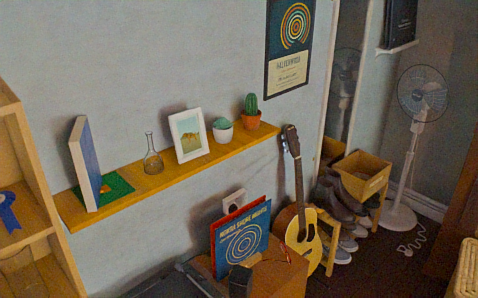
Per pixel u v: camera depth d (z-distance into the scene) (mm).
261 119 1695
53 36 941
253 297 1478
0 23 837
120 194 1099
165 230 1515
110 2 1014
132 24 1085
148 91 1209
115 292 1443
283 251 1649
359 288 2213
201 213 1639
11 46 876
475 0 2033
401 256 2432
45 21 912
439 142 2530
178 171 1208
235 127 1501
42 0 887
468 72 2214
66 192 1112
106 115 1135
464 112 2320
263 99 1645
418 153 2687
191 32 1243
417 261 2383
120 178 1176
